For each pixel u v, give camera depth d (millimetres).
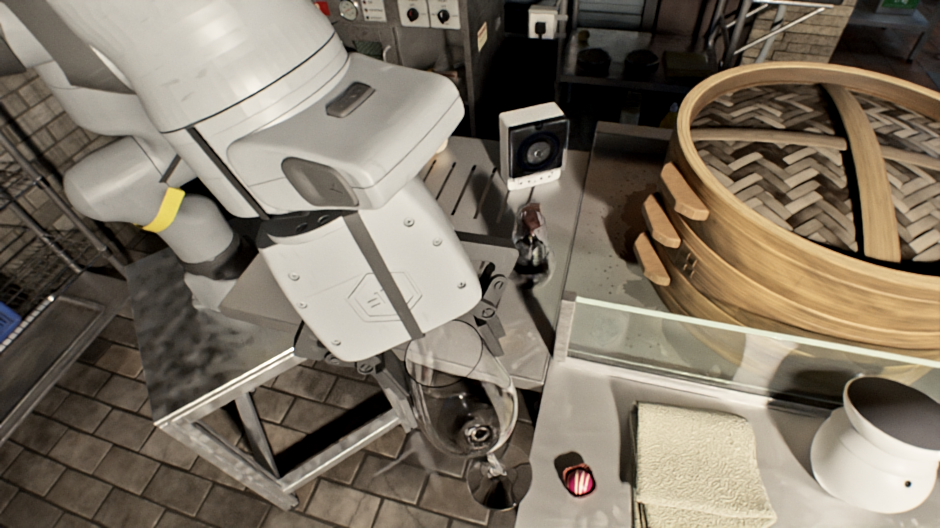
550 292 701
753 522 462
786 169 541
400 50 1731
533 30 1627
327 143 164
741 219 483
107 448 1427
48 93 1634
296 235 216
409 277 256
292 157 168
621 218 798
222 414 1491
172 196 760
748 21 1760
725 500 476
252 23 162
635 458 524
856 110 598
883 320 449
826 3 1350
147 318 954
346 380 1555
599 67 1722
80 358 1661
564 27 1603
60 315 1646
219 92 164
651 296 685
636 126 919
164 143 697
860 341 479
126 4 142
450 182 887
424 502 1287
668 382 589
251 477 1081
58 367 1497
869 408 435
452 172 907
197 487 1339
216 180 190
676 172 567
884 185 496
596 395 588
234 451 1011
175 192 762
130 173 695
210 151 171
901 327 450
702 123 634
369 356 284
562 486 517
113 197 689
